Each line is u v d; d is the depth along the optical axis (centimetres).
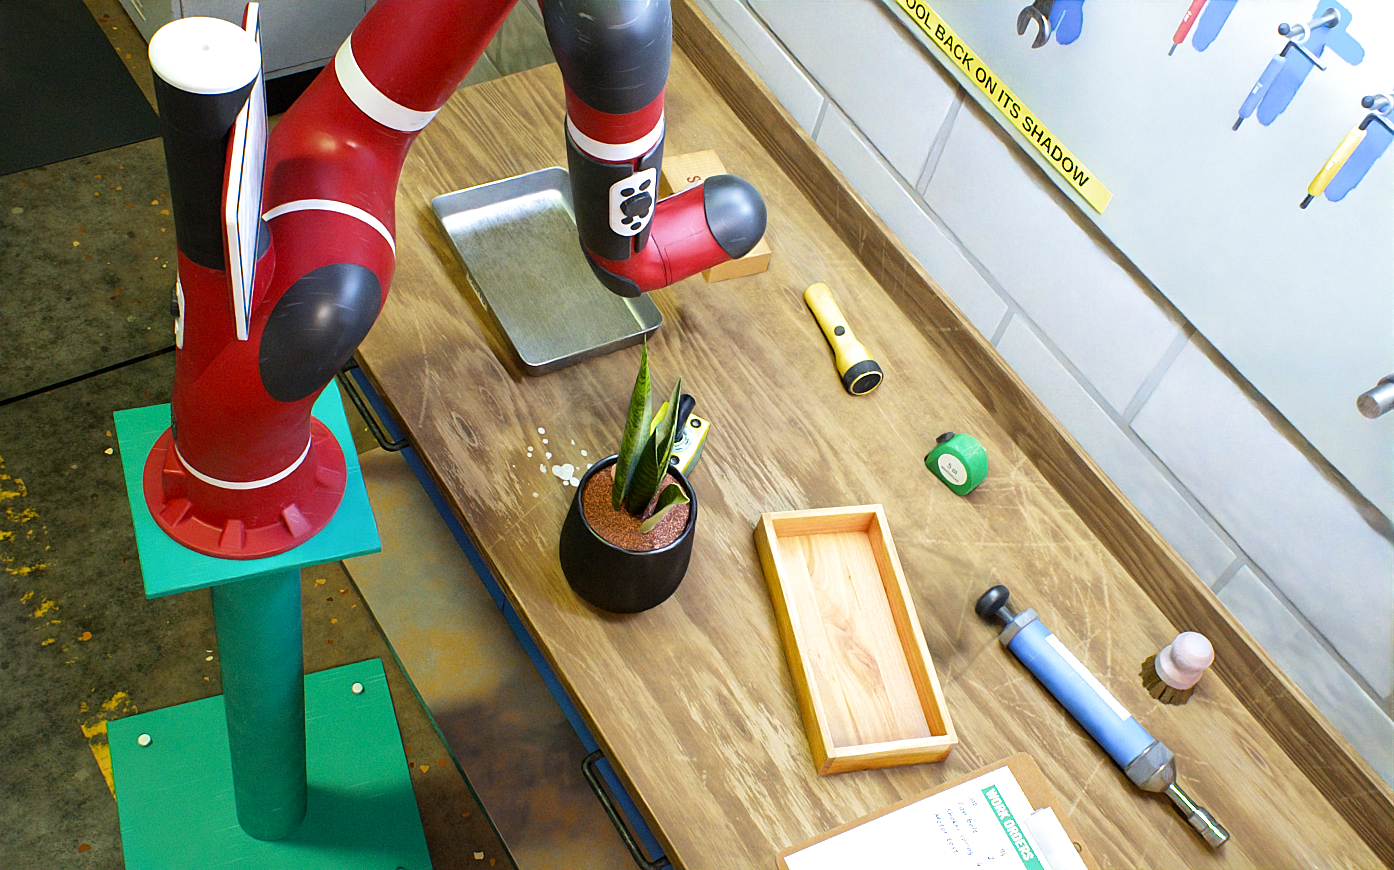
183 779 245.3
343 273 144.8
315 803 246.7
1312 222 152.1
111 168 316.7
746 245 167.3
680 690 170.7
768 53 218.5
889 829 165.4
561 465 185.3
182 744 248.5
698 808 163.1
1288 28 138.3
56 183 311.8
